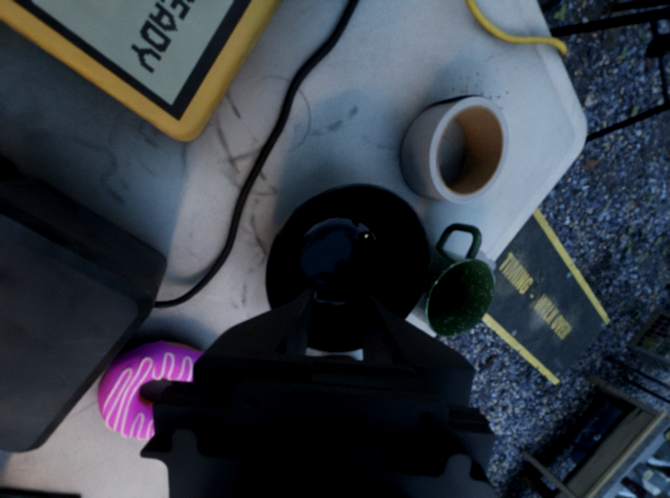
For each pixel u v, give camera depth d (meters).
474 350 1.669
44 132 0.220
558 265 1.652
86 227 0.209
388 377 0.081
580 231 1.638
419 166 0.299
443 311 0.374
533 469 2.481
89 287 0.175
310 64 0.259
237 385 0.070
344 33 0.265
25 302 0.166
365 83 0.286
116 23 0.160
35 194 0.198
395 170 0.327
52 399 0.189
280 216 0.301
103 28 0.159
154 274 0.224
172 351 0.283
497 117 0.292
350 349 0.289
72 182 0.236
